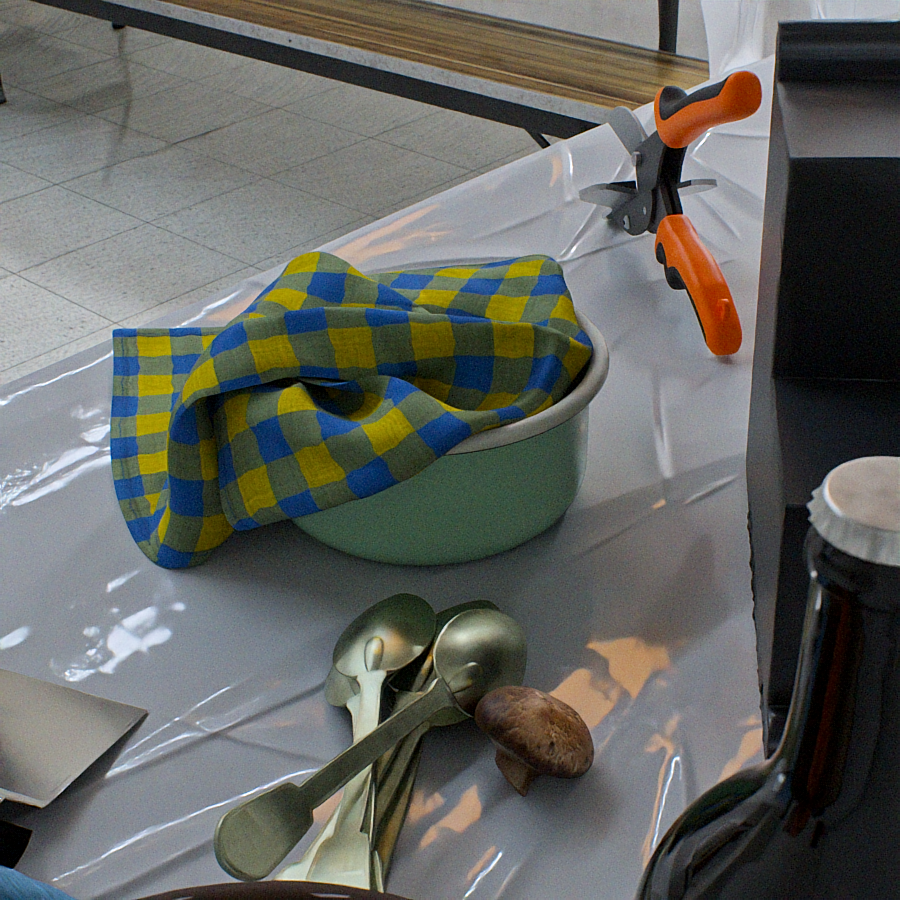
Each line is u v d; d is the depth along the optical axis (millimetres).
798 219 597
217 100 3567
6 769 595
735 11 2133
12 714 630
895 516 305
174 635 680
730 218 1062
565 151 1123
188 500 710
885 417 603
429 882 555
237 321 721
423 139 3318
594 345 736
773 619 586
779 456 584
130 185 3125
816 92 649
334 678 630
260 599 701
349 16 2581
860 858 340
